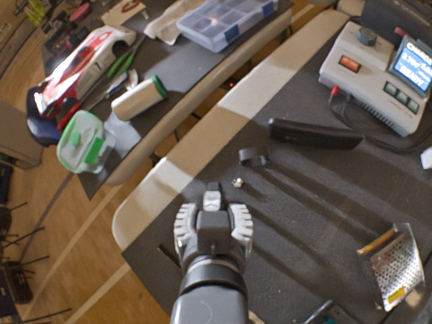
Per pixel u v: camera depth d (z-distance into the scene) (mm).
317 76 301
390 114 221
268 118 300
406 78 198
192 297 94
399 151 234
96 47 424
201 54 374
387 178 230
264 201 267
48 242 1247
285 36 692
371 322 173
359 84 235
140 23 479
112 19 545
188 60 377
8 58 4516
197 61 370
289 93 304
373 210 224
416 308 147
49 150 1540
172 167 319
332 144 239
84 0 676
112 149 358
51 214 1313
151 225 295
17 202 1521
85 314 997
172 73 376
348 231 227
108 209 1180
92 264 1096
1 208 1410
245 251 153
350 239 223
